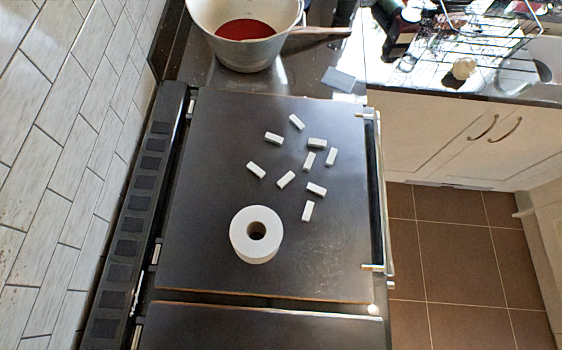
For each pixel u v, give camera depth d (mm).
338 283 674
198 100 854
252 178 766
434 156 1426
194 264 669
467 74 975
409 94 1040
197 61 956
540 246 1656
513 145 1304
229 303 673
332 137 834
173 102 833
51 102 485
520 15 1190
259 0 962
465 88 990
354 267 691
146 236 678
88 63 570
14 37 408
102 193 660
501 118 1126
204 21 914
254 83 936
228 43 791
